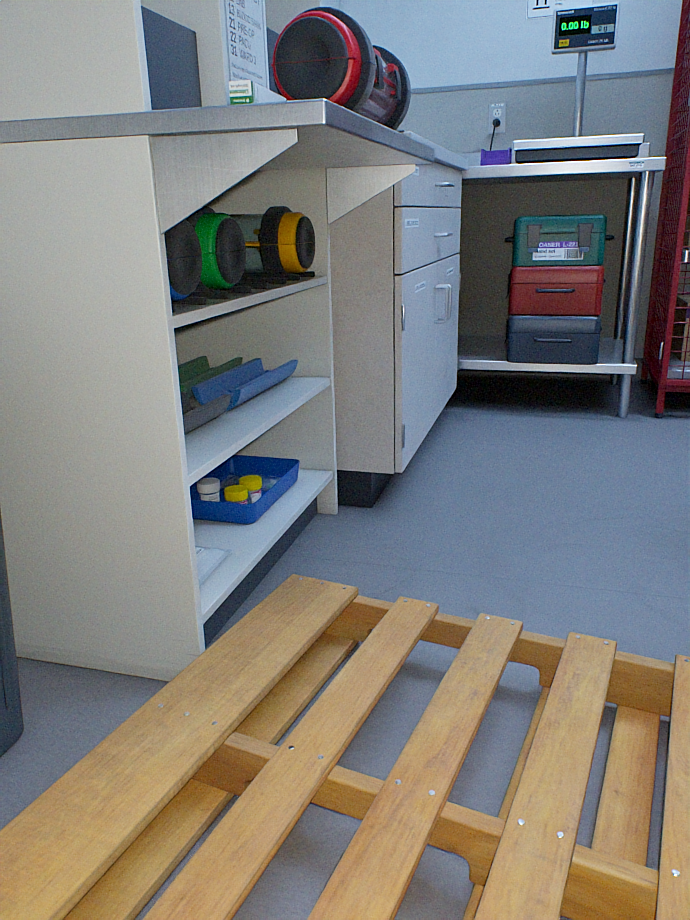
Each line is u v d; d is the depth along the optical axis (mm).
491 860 792
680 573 1524
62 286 1034
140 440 1078
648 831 876
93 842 764
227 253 1238
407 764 859
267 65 1304
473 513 1854
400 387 1781
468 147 3125
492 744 1049
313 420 1803
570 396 2995
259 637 1126
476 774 994
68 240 1009
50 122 962
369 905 687
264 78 1293
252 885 721
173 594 1150
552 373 3312
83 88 936
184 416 1252
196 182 940
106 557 1165
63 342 1063
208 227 1200
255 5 1239
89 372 1066
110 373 1056
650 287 3064
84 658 1246
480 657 1061
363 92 1062
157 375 1036
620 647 1273
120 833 774
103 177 966
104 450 1101
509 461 2234
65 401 1094
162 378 1035
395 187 1641
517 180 2790
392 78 1337
